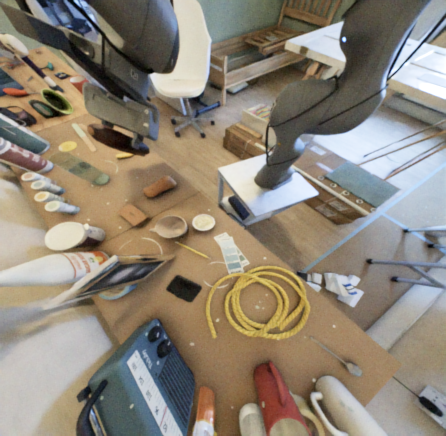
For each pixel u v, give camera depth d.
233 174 0.631
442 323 0.743
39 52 0.782
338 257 1.062
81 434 0.140
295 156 0.395
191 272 0.346
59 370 0.219
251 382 0.272
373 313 0.928
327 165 1.081
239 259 0.355
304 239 1.116
